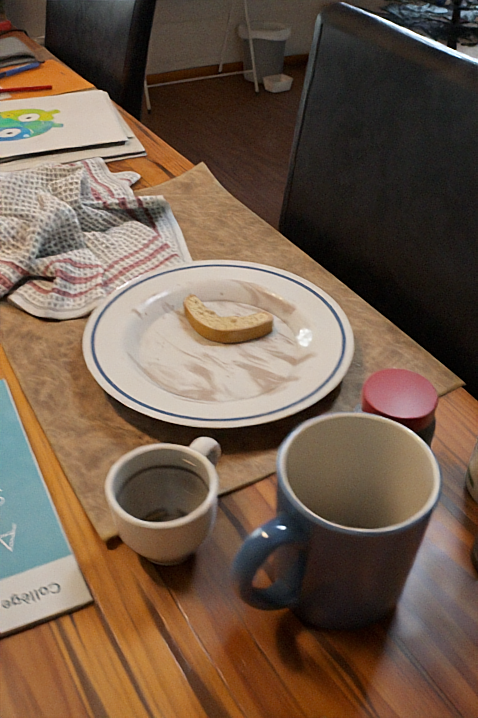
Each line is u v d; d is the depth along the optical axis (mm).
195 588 387
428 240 578
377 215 629
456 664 350
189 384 513
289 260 666
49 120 914
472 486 439
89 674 342
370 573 325
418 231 587
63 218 624
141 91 1094
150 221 715
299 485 383
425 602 382
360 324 588
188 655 354
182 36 3412
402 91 584
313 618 361
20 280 624
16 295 591
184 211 740
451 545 413
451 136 544
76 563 392
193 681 342
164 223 712
